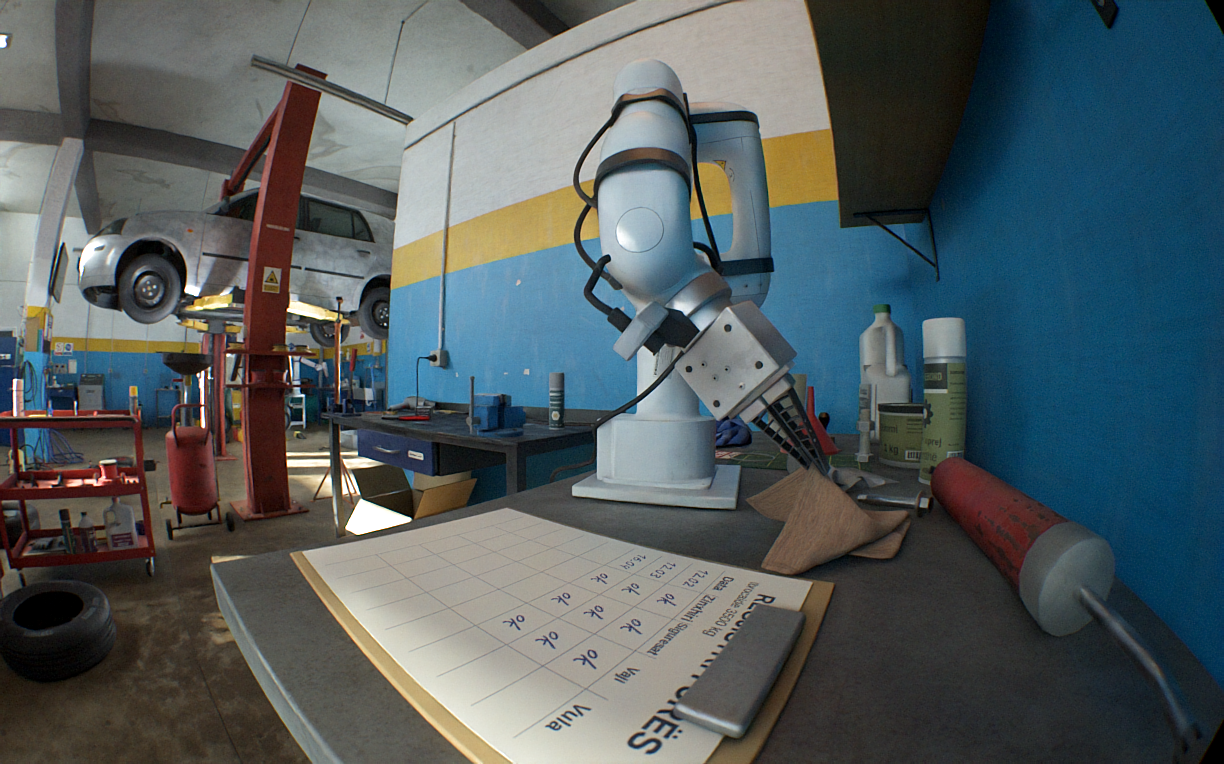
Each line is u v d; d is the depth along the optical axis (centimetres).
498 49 360.4
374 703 13.7
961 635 13.8
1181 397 6.5
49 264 259.4
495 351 200.9
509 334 195.7
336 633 18.6
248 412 263.2
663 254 30.7
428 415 179.5
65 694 47.5
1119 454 13.1
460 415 197.5
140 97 281.9
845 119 47.7
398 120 317.3
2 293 347.4
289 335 947.3
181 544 187.4
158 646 95.7
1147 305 9.7
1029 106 19.8
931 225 69.2
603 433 52.0
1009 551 15.5
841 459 63.9
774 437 33.8
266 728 79.6
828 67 37.9
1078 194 16.2
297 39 294.2
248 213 390.5
